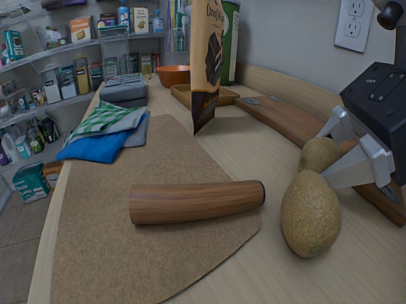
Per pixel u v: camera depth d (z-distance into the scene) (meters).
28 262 0.622
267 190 0.131
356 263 0.062
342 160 0.091
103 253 0.079
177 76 0.388
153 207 0.089
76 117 1.260
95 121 0.196
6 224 0.758
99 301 0.057
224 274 0.077
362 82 0.090
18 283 0.496
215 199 0.096
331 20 0.204
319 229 0.059
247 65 0.470
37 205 1.013
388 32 0.113
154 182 0.134
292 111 0.280
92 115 0.244
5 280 0.466
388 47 0.120
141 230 0.096
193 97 0.188
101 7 0.974
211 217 0.101
